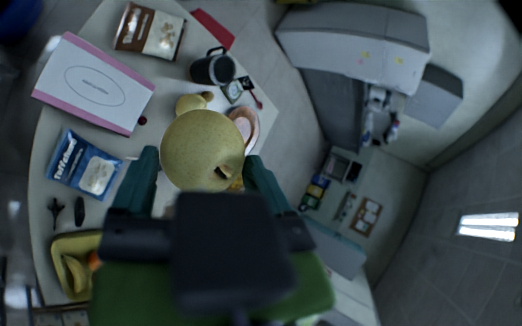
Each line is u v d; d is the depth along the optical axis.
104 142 0.304
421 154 2.694
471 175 1.262
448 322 0.693
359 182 4.047
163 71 0.336
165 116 0.402
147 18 0.210
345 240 2.607
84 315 0.707
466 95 0.857
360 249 2.391
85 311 0.742
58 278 0.264
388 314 1.997
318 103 2.452
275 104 1.931
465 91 0.832
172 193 0.528
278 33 1.299
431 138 2.048
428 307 1.164
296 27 1.189
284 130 2.344
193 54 0.368
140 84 0.257
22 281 0.401
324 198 4.469
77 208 0.260
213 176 0.141
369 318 1.274
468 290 0.667
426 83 1.061
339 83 1.714
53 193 0.232
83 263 0.333
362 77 1.344
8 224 0.338
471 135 1.200
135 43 0.230
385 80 1.180
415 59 0.739
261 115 0.701
